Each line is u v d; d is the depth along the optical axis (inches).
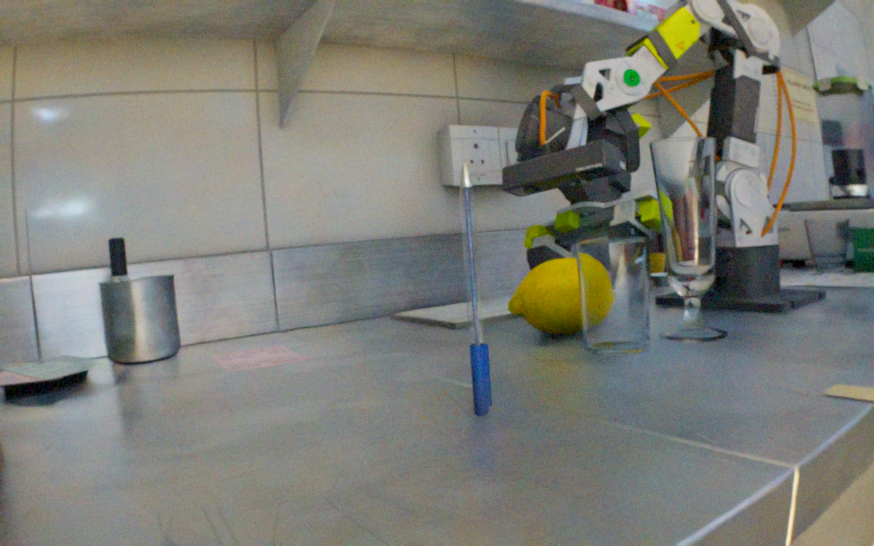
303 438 13.42
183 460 12.25
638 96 25.18
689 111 43.35
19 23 21.23
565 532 8.21
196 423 15.01
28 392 19.35
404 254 33.91
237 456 12.41
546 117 25.52
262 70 30.01
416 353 22.39
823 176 62.19
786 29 58.27
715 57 27.98
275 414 15.51
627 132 25.63
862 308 22.58
